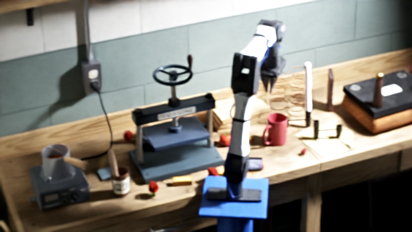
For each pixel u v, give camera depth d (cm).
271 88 351.8
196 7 377.8
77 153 367.7
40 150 370.0
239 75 323.6
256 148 369.0
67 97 371.1
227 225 333.5
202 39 384.9
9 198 341.4
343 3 405.3
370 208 215.0
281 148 368.7
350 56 418.3
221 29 386.5
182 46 382.5
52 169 335.0
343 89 389.2
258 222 424.9
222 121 377.2
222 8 382.7
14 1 329.1
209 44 387.1
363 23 413.9
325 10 403.1
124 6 365.1
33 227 326.0
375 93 370.6
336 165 363.4
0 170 357.7
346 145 369.6
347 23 410.4
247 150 329.8
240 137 326.5
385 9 415.6
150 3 369.0
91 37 364.8
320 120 386.9
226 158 329.4
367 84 389.9
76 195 335.4
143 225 341.3
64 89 369.1
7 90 359.5
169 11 373.8
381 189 213.1
